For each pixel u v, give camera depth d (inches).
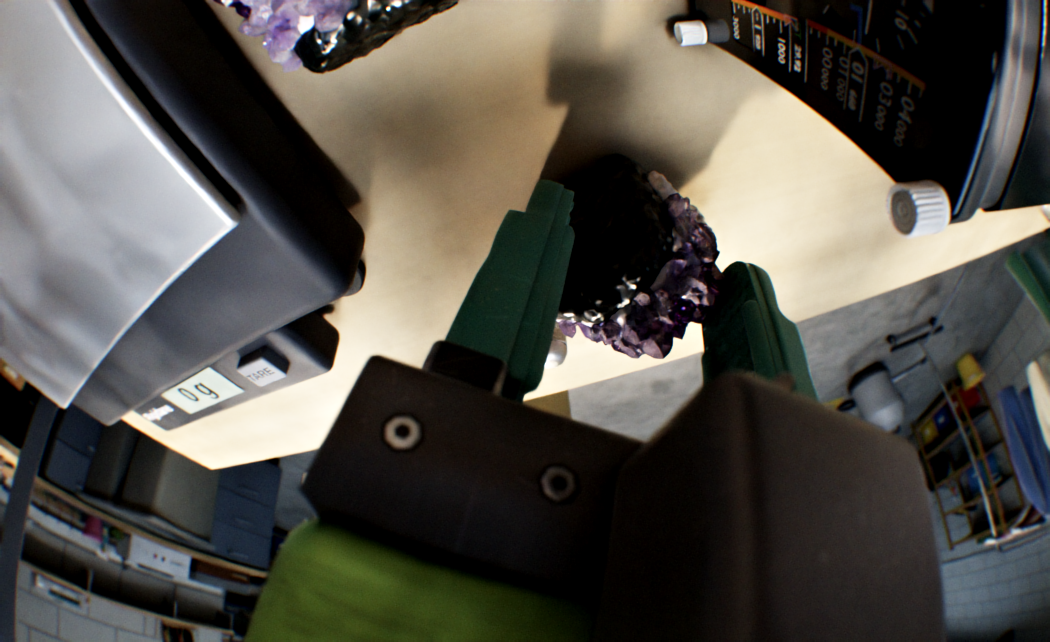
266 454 12.99
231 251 4.04
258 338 5.56
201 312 4.78
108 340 4.55
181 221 3.24
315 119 4.40
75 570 44.85
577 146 5.09
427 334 8.08
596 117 4.75
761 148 5.00
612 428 95.97
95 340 4.50
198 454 13.34
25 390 38.36
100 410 7.15
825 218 5.98
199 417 8.06
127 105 2.09
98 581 50.06
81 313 3.96
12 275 2.92
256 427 11.21
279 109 4.17
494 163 5.25
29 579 30.07
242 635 138.12
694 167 5.34
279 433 11.55
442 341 2.44
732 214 6.01
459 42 3.87
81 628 38.21
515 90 4.42
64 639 31.48
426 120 4.65
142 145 2.45
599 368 9.42
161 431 11.68
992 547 75.87
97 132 2.12
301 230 4.18
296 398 9.84
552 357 6.79
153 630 58.48
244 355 6.21
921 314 67.06
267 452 12.84
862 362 82.02
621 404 86.44
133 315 4.20
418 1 2.03
